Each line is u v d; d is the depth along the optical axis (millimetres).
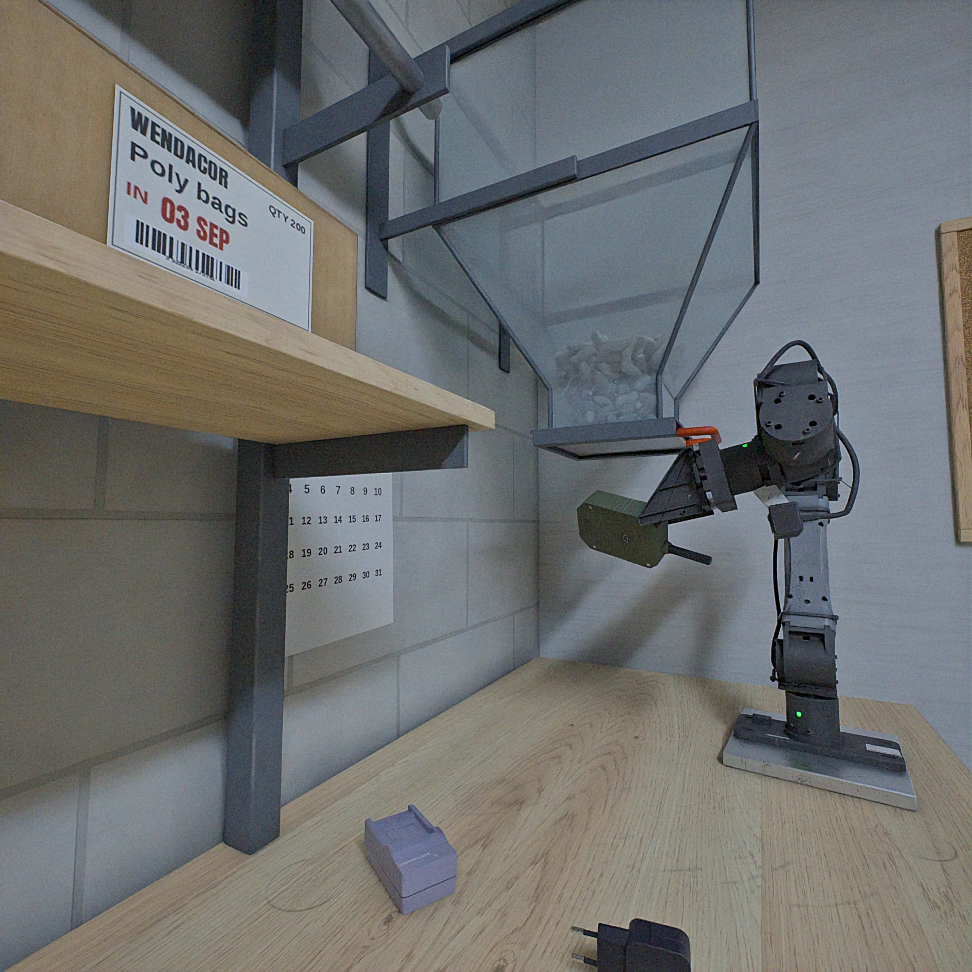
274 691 504
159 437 473
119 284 179
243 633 498
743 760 641
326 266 315
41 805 387
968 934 384
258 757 486
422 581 831
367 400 331
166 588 474
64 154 194
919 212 955
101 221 205
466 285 991
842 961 361
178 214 232
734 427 1079
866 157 999
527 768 647
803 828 519
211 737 507
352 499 692
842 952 368
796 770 610
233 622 506
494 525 1062
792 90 1068
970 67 933
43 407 396
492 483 1060
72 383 291
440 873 419
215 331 213
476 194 675
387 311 774
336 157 688
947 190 937
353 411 363
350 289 334
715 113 547
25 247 156
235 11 558
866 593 956
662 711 845
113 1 450
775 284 1060
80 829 409
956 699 888
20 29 183
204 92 523
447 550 900
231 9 554
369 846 462
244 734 488
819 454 503
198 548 502
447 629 891
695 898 422
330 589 652
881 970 353
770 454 530
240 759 489
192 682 492
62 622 403
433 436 421
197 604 499
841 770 606
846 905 414
